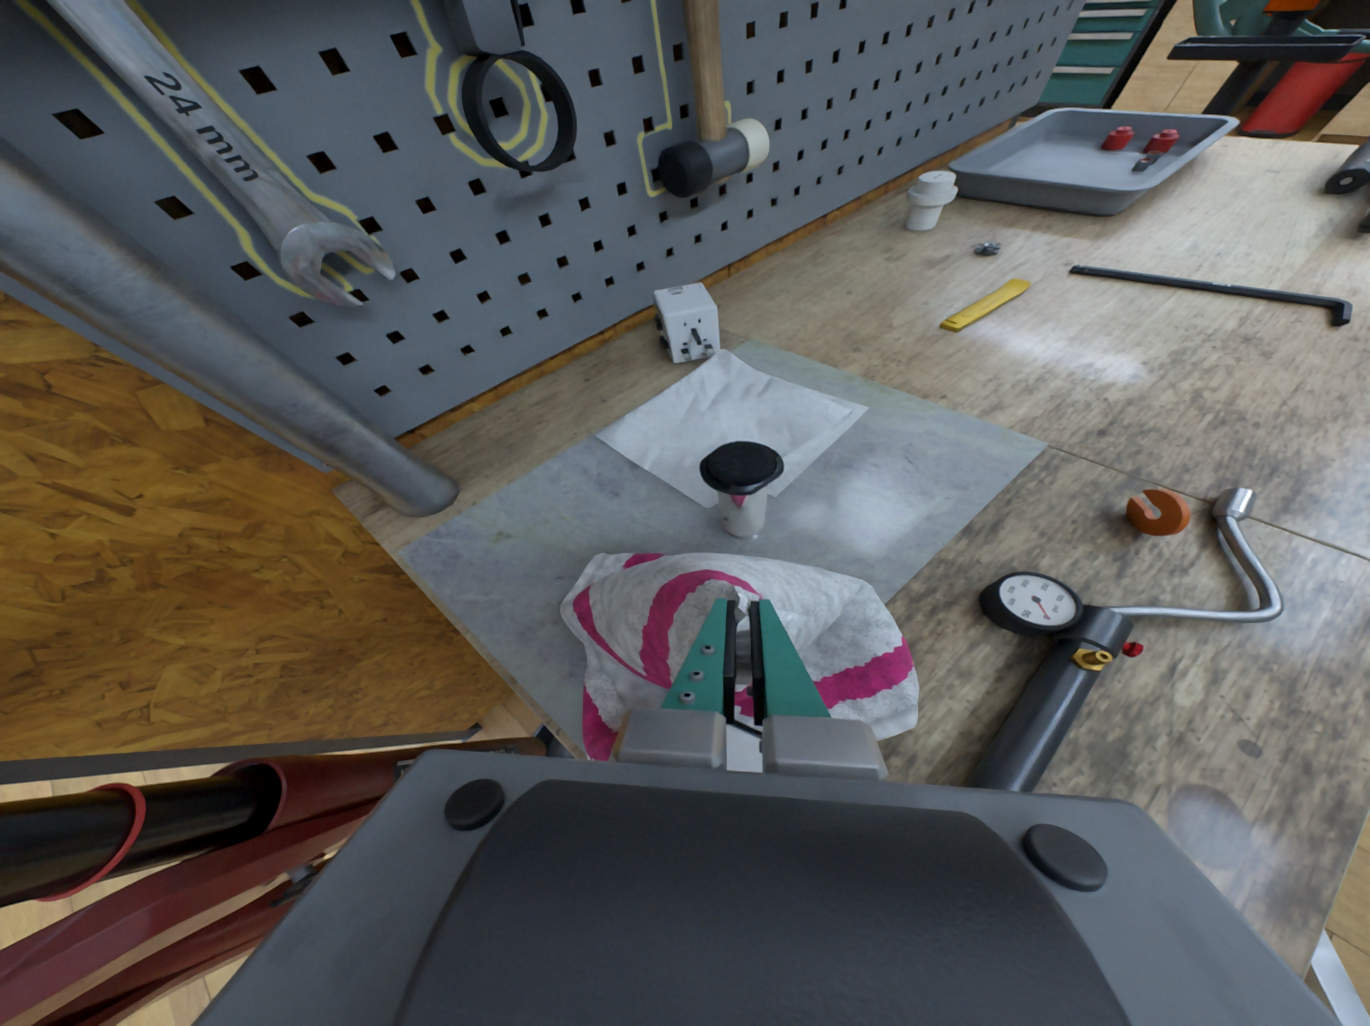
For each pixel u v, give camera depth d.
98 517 0.305
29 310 0.228
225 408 0.295
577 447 0.393
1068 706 0.218
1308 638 0.243
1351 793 0.204
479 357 0.388
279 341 0.290
